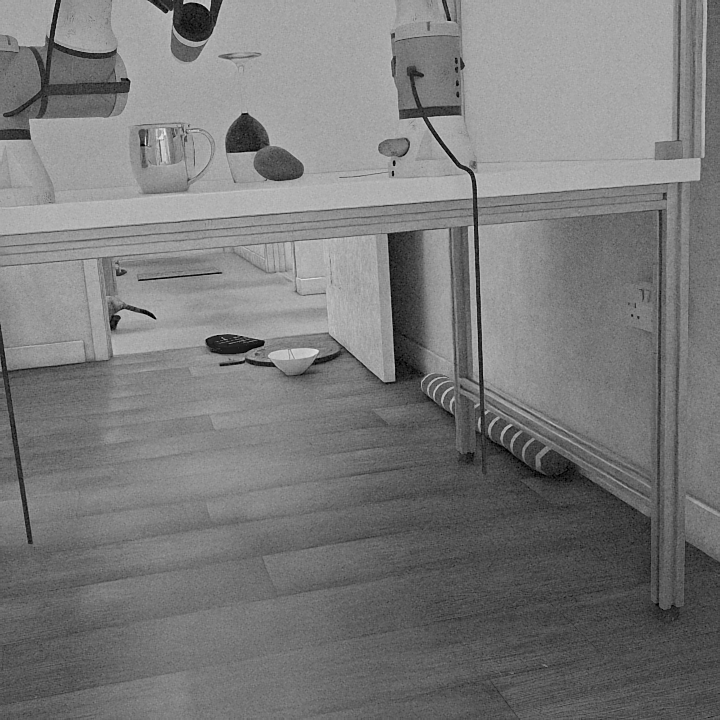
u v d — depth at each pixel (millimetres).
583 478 2194
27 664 1518
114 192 1550
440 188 1266
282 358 3516
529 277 2402
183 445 2656
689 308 1738
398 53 1286
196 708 1365
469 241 2780
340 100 2149
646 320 1816
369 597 1672
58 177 2020
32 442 2782
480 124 2122
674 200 1376
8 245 1144
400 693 1370
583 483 2162
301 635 1554
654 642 1464
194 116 2070
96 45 1173
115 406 3144
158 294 5860
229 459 2503
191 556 1897
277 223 1227
